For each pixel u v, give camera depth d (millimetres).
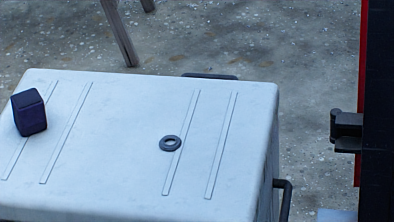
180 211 1598
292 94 3956
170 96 1880
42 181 1683
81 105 1872
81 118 1837
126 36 4130
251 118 1802
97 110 1856
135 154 1733
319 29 4374
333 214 2172
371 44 1839
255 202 1615
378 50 1843
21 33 4523
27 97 1785
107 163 1717
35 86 1941
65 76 1965
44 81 1954
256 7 4578
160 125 1802
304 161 3588
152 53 4292
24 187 1675
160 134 1779
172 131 1784
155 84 1918
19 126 1785
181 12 4583
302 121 3797
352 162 3564
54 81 1949
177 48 4313
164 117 1823
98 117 1836
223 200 1613
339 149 2103
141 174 1685
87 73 1968
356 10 4499
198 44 4330
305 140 3694
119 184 1666
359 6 4529
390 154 1960
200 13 4564
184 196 1629
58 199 1643
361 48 2018
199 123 1799
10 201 1655
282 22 4446
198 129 1784
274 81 4044
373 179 2002
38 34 4503
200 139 1758
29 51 4380
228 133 1768
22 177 1698
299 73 4083
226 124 1789
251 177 1659
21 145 1775
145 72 4166
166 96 1880
